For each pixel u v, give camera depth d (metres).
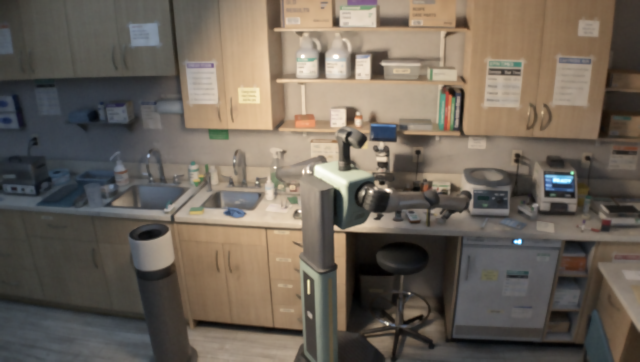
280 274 3.123
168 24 2.946
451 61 3.108
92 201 3.167
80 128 3.661
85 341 3.234
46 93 3.598
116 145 3.667
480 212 2.968
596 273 2.824
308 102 3.338
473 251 2.886
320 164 2.488
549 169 3.015
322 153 3.452
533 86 2.772
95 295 3.429
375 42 3.135
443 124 3.056
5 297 3.672
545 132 2.854
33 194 3.378
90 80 3.508
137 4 2.927
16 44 3.135
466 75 2.942
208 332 3.366
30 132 3.742
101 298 3.430
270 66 2.985
